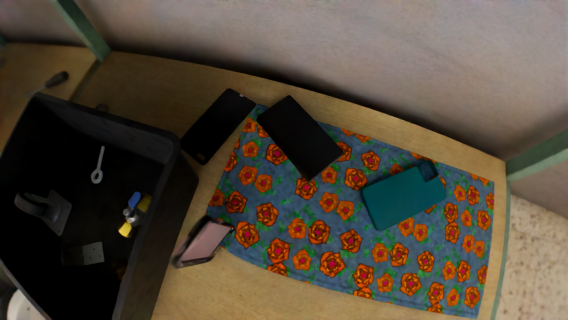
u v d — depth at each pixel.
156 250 0.298
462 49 0.275
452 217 0.360
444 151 0.410
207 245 0.313
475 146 0.454
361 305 0.324
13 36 0.733
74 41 0.640
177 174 0.309
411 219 0.365
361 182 0.394
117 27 0.512
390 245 0.352
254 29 0.411
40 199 0.348
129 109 0.479
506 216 0.367
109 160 0.432
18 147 0.336
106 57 0.557
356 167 0.404
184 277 0.351
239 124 0.441
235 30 0.428
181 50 0.542
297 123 0.420
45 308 0.209
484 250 0.330
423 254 0.342
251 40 0.442
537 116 0.286
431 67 0.335
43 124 0.389
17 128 0.327
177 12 0.418
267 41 0.431
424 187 0.373
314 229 0.370
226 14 0.394
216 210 0.380
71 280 0.317
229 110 0.452
